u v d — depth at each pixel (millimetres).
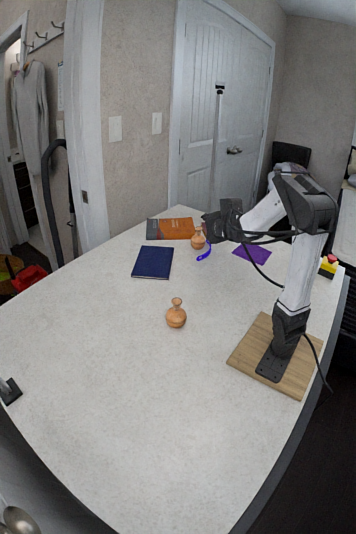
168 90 1114
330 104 2227
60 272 874
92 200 1036
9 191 2048
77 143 887
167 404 528
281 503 789
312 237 442
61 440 424
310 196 425
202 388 566
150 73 964
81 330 678
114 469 393
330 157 2582
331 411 1180
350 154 2317
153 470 401
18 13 781
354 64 1756
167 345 662
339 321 746
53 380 542
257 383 577
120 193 1179
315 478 871
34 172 1341
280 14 1656
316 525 647
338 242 1224
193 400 540
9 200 2088
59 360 591
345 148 2410
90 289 814
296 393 536
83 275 869
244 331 710
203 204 1953
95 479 368
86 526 432
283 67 2256
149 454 430
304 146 2704
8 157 1879
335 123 2321
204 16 990
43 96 966
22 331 647
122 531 283
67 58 667
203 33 1078
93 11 547
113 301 779
